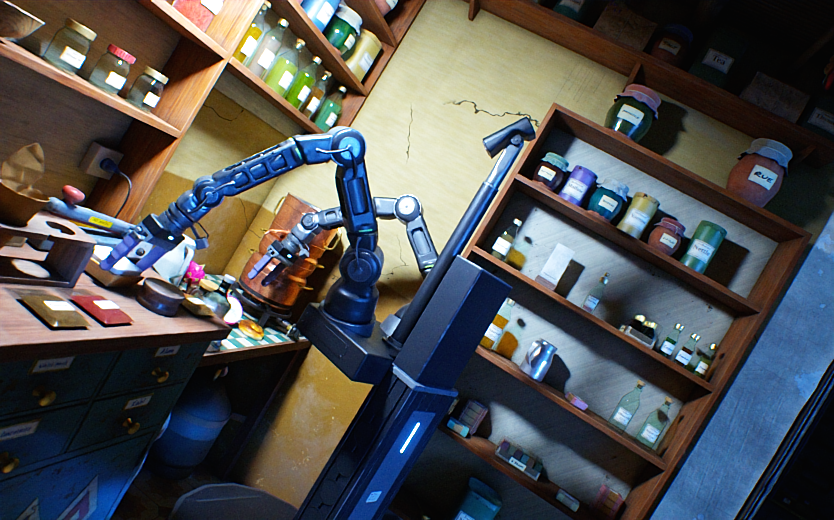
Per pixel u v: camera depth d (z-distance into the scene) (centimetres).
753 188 174.5
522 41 214.3
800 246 167.6
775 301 185.3
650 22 187.0
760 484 180.6
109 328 97.6
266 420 219.3
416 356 134.8
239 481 218.9
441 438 203.0
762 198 175.0
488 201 148.4
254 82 157.3
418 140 218.8
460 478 200.0
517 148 148.3
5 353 75.9
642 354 191.6
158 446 194.4
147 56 139.4
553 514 191.8
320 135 125.1
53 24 113.8
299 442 215.4
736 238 189.2
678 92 192.7
